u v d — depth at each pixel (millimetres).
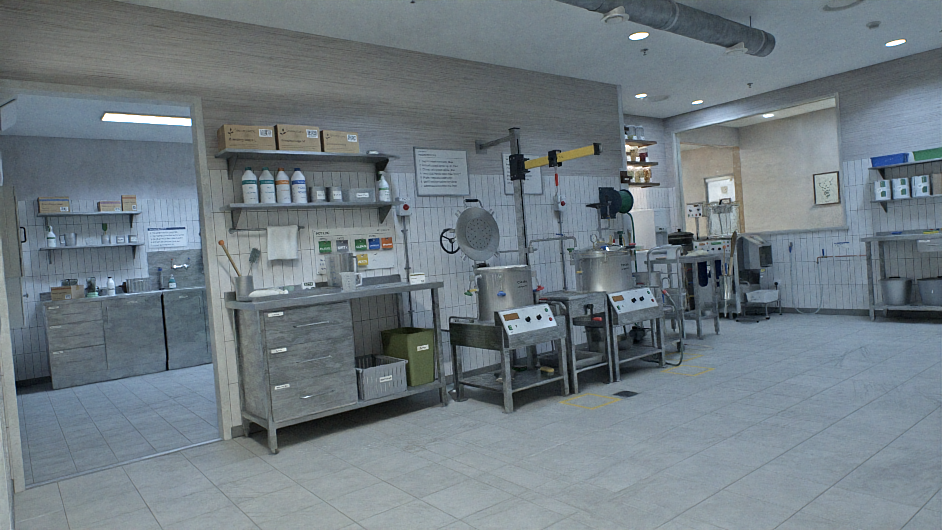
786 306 7145
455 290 4868
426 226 4714
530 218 5411
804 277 6959
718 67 5886
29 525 2653
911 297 6151
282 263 3995
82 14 3340
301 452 3369
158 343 6492
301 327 3473
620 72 5783
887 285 5996
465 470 2893
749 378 4213
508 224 5245
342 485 2827
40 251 6429
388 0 3731
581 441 3176
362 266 4344
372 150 4439
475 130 5050
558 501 2463
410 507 2521
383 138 4500
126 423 4360
